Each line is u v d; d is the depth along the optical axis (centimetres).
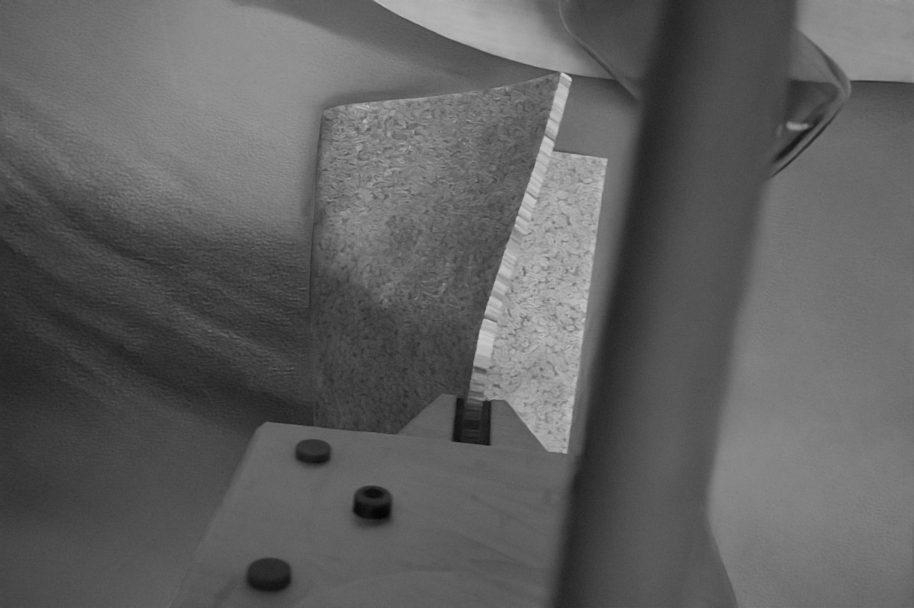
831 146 34.2
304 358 34.4
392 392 29.5
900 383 34.5
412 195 30.7
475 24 34.2
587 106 34.1
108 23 33.9
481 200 28.7
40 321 34.3
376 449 20.5
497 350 34.1
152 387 34.4
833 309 34.4
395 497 19.0
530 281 34.0
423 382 28.3
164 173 34.1
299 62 34.0
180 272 34.3
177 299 34.3
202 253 34.2
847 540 34.8
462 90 34.0
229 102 34.0
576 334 34.0
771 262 34.3
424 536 17.9
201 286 34.3
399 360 29.2
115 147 34.1
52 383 34.4
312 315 32.4
